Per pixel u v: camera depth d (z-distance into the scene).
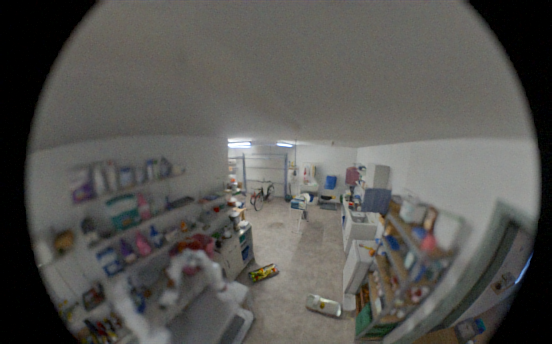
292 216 4.778
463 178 0.510
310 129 1.446
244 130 1.527
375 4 0.069
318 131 1.562
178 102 0.452
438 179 0.830
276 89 0.459
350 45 0.184
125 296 0.325
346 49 0.200
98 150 0.520
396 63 0.190
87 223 0.382
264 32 0.170
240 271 2.320
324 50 0.219
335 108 0.648
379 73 0.257
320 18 0.129
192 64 0.193
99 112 0.220
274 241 3.387
